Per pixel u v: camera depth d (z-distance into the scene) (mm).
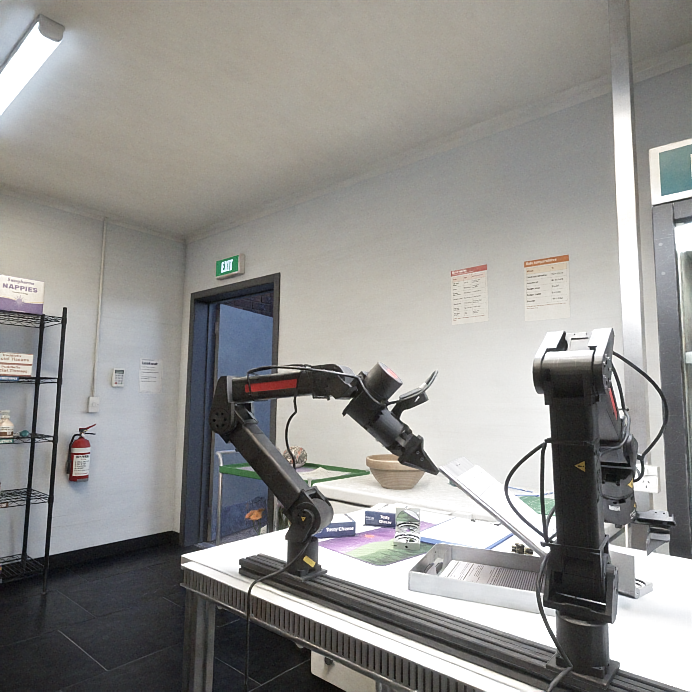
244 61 2160
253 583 901
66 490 3678
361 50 2082
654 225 1417
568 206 2326
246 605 944
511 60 2130
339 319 3218
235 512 4591
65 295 3750
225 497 4478
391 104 2458
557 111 2399
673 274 1377
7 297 3111
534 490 2162
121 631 2639
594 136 2276
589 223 2258
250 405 1074
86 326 3852
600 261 2213
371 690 1960
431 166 2852
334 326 3242
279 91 2367
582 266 2261
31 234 3600
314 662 2166
